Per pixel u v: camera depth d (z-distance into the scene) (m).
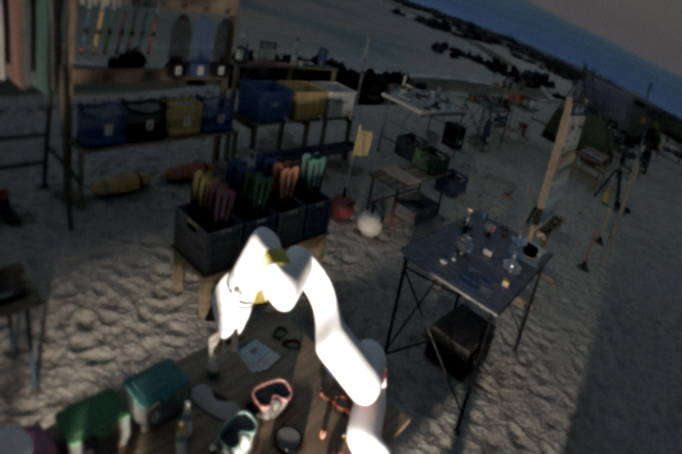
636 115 21.720
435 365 3.577
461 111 8.212
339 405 1.757
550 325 4.692
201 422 1.489
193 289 3.316
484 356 3.838
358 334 3.587
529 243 3.655
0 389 2.038
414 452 2.811
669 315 5.977
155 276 3.265
